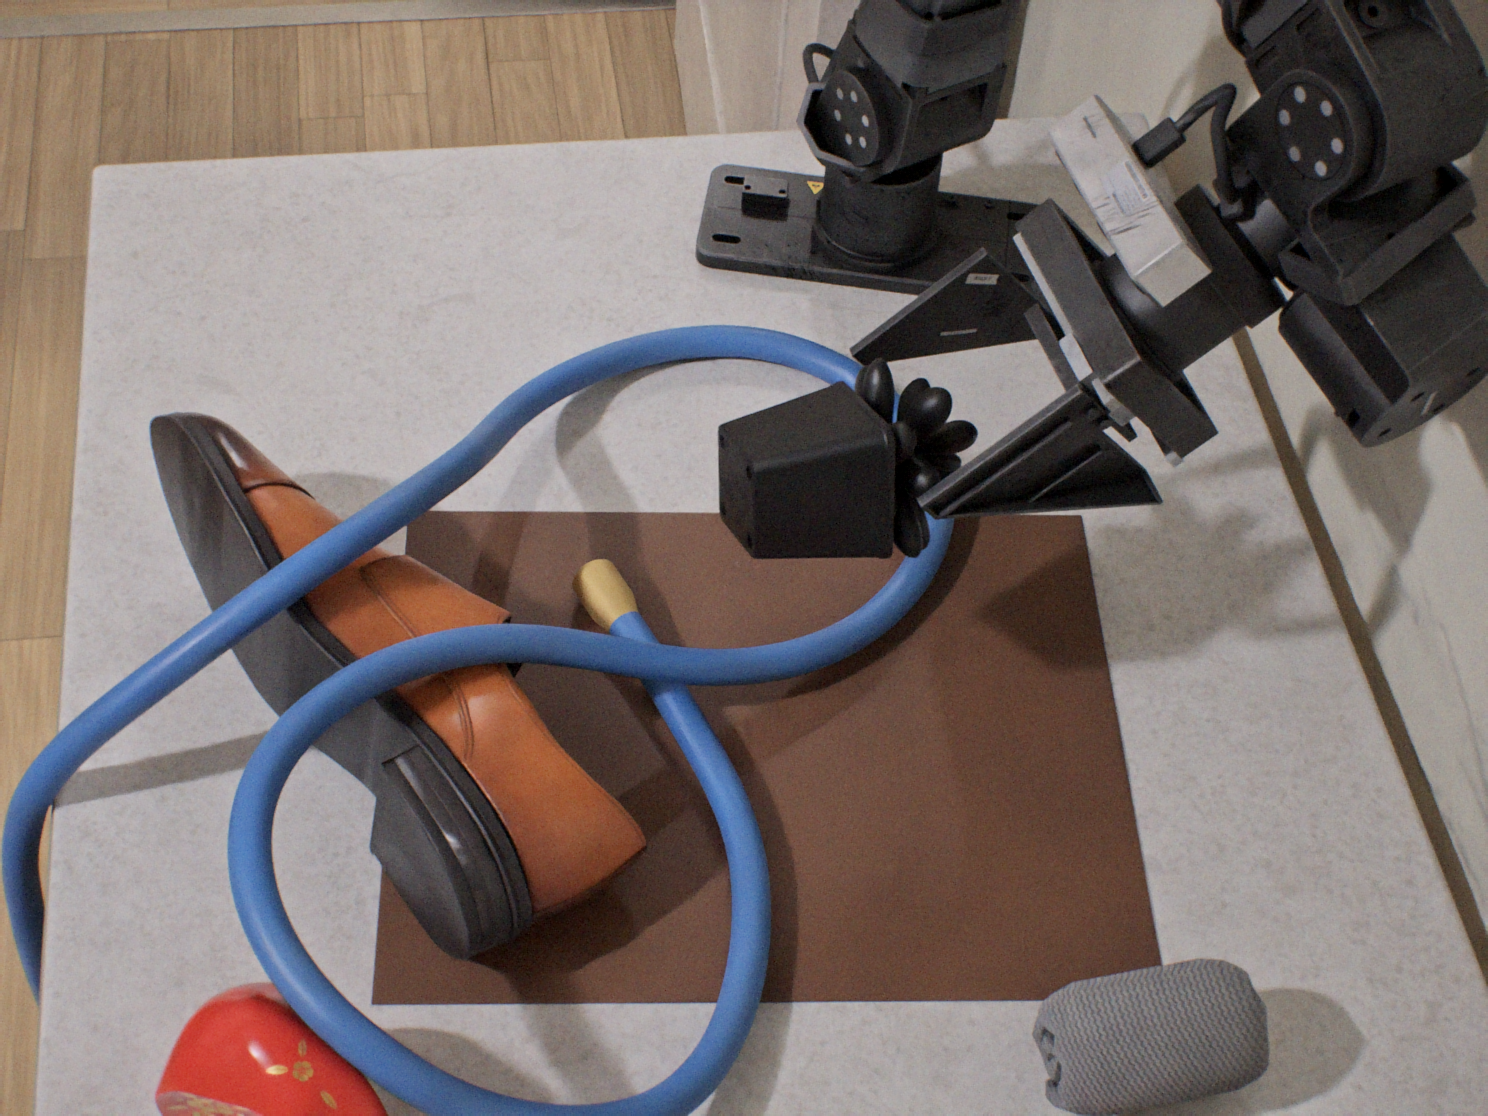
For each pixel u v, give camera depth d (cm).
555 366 112.6
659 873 96.6
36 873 101.4
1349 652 106.5
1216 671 105.3
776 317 119.0
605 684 102.9
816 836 98.2
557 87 250.8
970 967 94.5
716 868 96.9
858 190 116.8
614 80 252.1
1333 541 112.8
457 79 250.8
